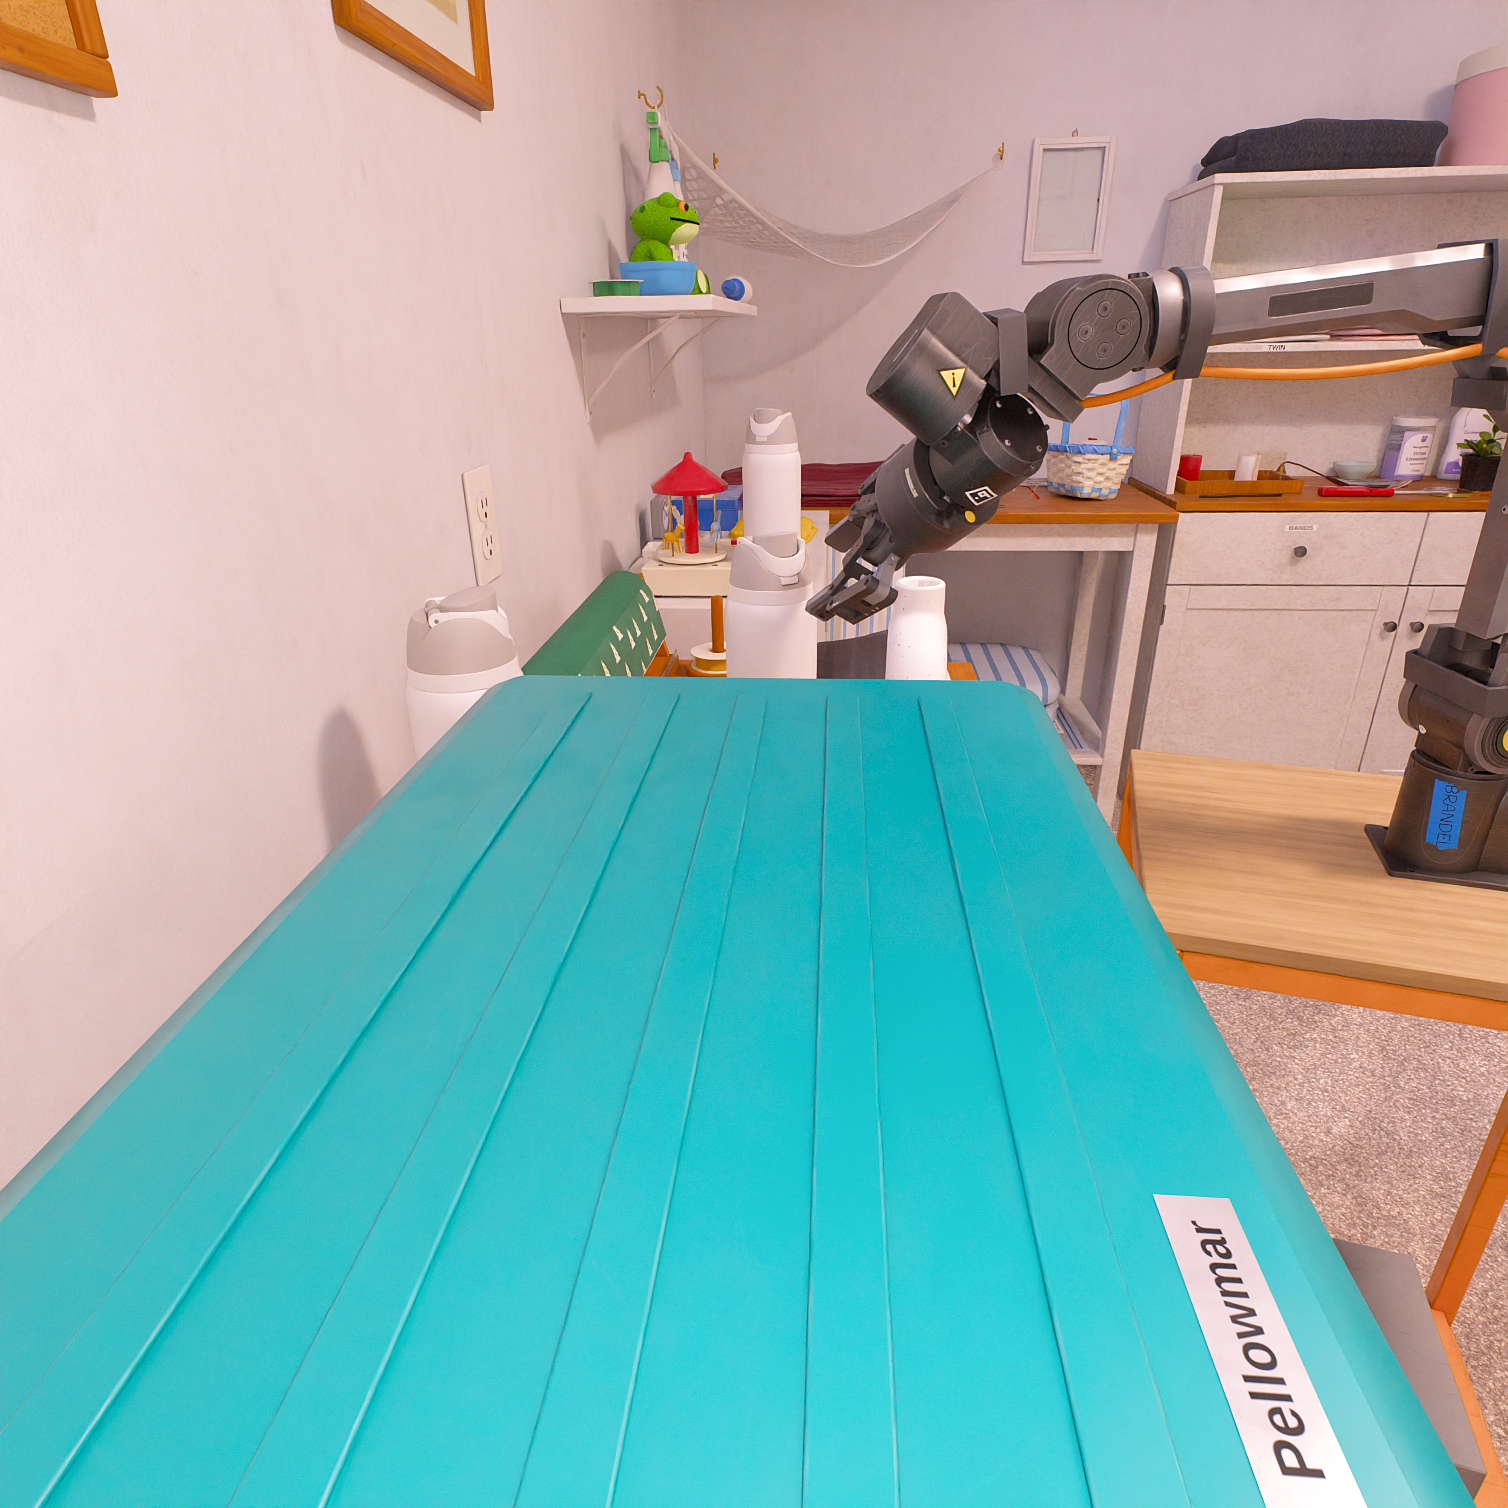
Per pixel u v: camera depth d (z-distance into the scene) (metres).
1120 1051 0.281
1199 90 2.200
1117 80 2.205
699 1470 0.179
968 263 2.385
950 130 2.273
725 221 1.941
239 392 0.574
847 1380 0.192
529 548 1.125
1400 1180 1.418
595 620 1.024
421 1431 0.187
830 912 0.346
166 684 0.516
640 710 0.540
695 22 2.229
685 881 0.371
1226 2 2.130
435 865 0.381
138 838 0.497
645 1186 0.236
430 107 0.832
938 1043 0.285
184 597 0.529
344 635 0.703
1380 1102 1.559
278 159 0.609
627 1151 0.246
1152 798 0.852
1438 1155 1.459
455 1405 0.191
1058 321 0.545
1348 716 2.359
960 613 2.754
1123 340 0.551
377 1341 0.201
